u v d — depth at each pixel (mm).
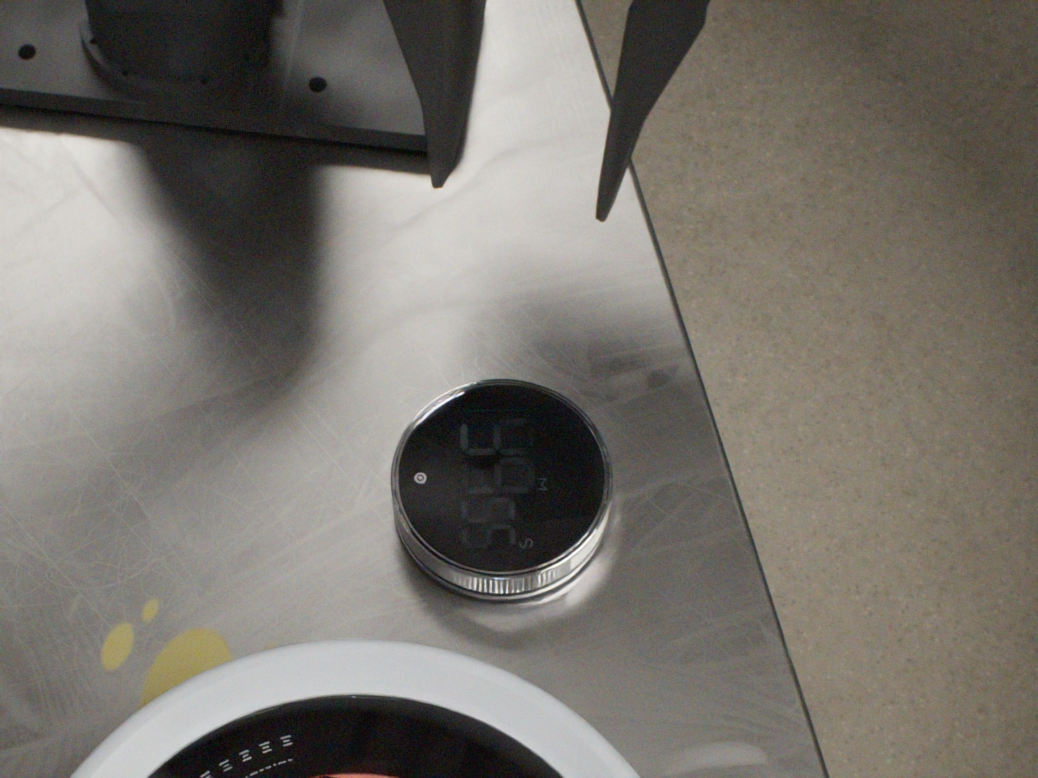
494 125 1048
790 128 2041
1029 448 1945
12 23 1057
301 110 1039
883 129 2038
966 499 1933
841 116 2043
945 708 1880
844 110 2044
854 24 2070
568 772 890
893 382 1966
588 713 965
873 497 1936
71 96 1045
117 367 1018
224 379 1015
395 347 1017
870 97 2047
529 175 1040
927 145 2032
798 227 2012
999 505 1931
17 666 979
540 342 1015
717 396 1968
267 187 1042
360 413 1008
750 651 971
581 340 1015
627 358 1012
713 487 993
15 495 1002
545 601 980
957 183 2020
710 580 981
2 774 965
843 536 1927
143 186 1044
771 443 1953
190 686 899
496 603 980
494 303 1022
